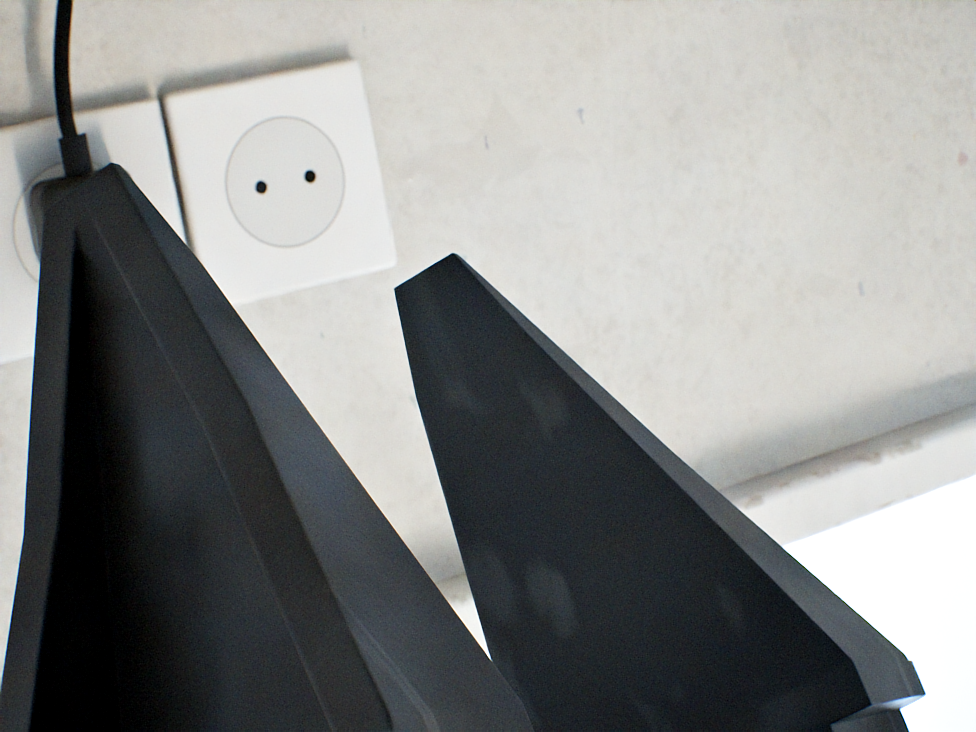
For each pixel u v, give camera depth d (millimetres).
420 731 158
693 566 257
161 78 766
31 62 740
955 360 973
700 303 895
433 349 272
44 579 191
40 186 720
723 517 260
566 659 265
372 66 810
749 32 902
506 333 267
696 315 894
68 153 722
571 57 856
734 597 255
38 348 206
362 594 170
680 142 886
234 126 773
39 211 720
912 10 949
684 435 895
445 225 830
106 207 208
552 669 266
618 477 261
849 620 262
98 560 198
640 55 873
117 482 201
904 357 956
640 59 873
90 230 209
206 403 188
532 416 265
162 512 197
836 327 934
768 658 253
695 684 258
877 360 948
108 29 755
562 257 859
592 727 264
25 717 183
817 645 250
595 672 263
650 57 876
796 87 916
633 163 874
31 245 735
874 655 257
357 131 799
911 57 950
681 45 884
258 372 193
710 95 893
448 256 272
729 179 900
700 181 892
